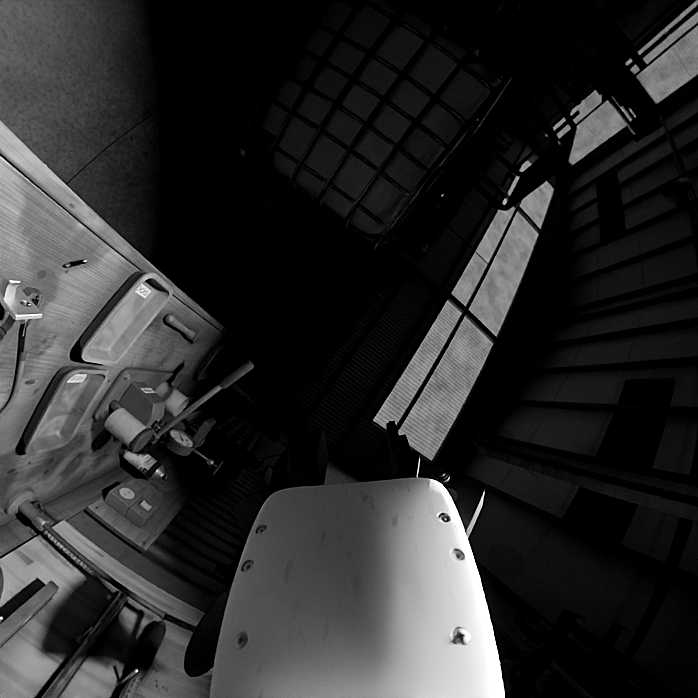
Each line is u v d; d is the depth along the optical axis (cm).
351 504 10.6
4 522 28.1
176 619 32.7
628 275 462.1
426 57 84.6
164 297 44.7
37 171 14.3
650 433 249.3
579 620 160.6
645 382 305.6
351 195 128.0
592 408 351.5
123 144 72.6
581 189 675.8
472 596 6.0
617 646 120.1
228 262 227.8
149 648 28.8
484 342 557.5
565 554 225.9
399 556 7.7
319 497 11.4
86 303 30.0
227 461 128.0
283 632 5.4
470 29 173.9
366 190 122.3
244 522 11.7
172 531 78.7
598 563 190.8
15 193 13.5
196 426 92.7
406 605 6.0
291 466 15.3
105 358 37.7
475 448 517.5
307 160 122.2
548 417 424.7
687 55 244.1
